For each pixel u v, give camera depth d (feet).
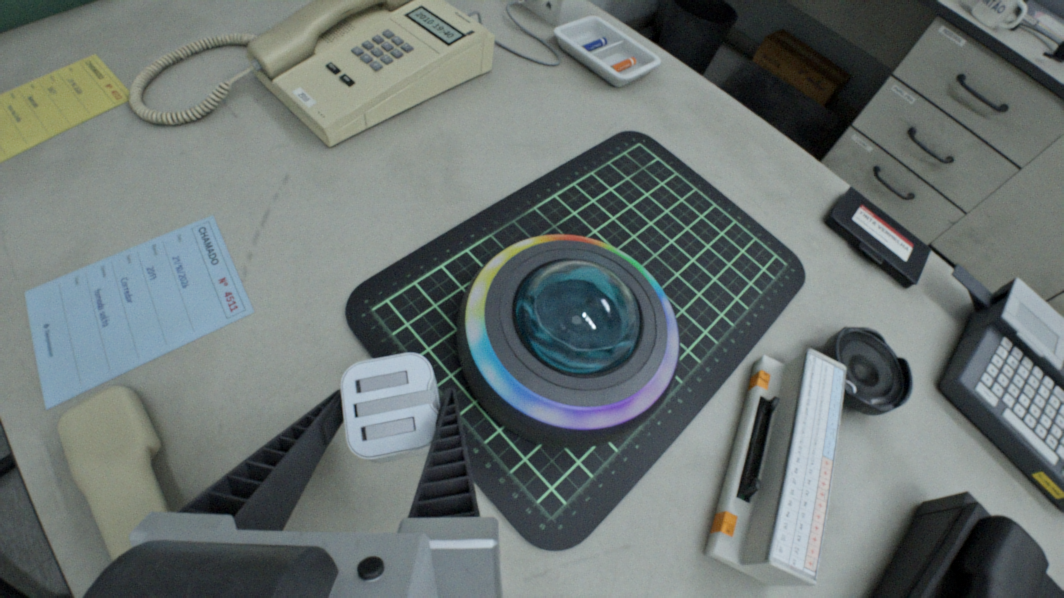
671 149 1.682
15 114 1.300
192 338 1.047
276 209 1.276
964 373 1.258
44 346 0.967
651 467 1.062
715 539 0.972
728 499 1.012
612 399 0.891
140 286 1.088
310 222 1.272
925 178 4.177
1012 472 1.208
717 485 1.073
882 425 1.226
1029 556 0.827
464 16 1.598
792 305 1.396
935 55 3.615
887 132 4.227
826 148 6.105
